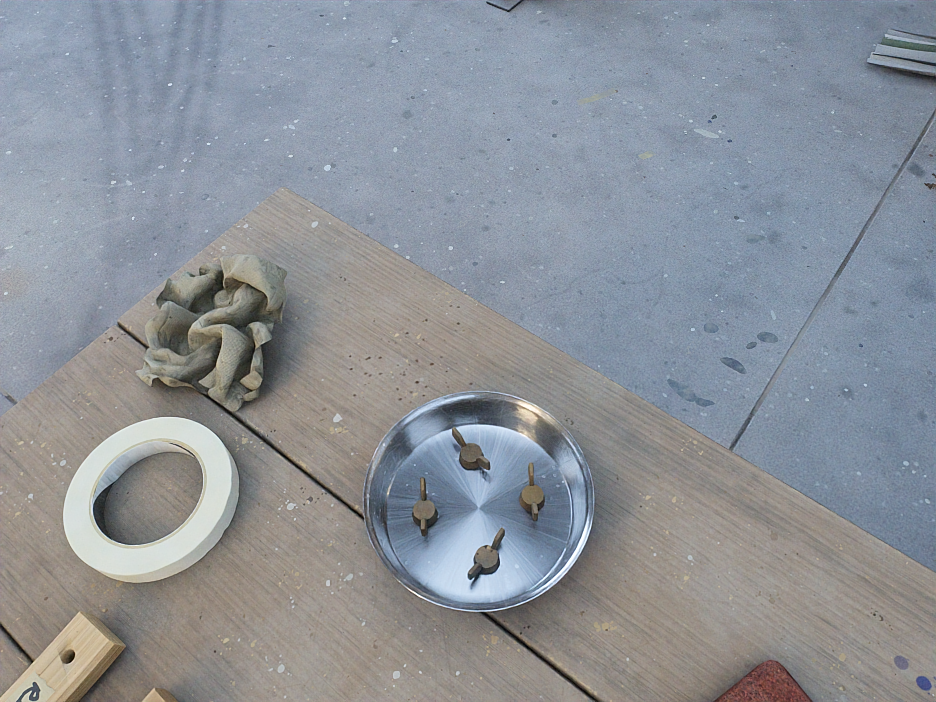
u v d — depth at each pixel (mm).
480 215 1768
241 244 640
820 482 1355
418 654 445
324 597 466
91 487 495
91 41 2238
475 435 514
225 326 544
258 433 537
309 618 459
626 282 1637
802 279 1626
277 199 671
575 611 456
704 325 1563
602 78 2053
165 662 447
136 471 521
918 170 1808
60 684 422
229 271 574
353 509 504
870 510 1321
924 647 437
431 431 511
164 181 1872
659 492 499
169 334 570
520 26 2208
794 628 446
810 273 1635
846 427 1417
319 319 591
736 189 1790
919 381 1469
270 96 2055
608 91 2018
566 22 2212
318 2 2318
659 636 446
